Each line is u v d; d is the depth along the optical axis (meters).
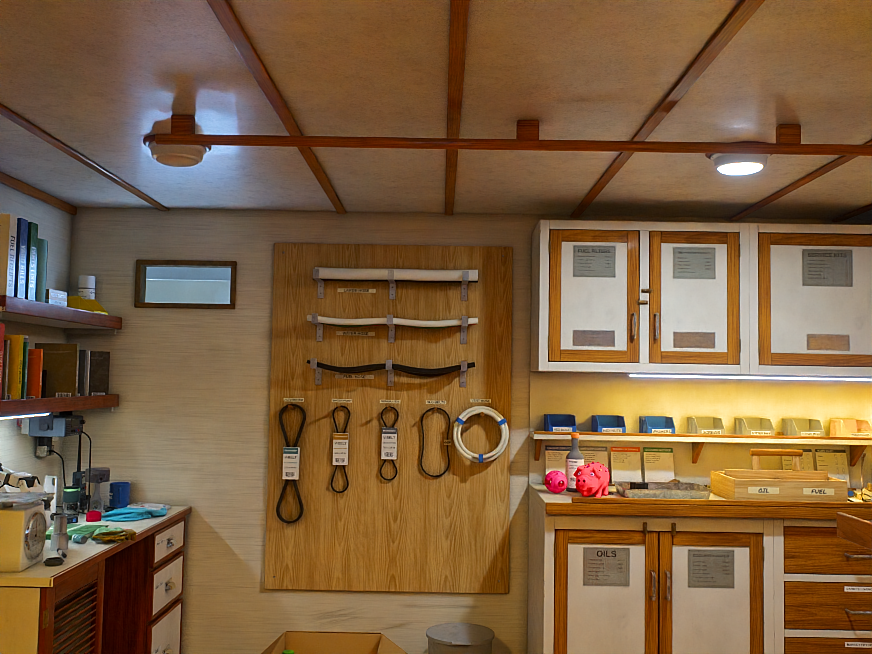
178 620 3.516
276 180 3.121
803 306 3.334
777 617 3.034
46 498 2.630
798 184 2.997
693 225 3.351
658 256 3.344
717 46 1.783
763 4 1.605
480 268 3.652
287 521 3.553
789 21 1.678
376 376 3.626
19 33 1.805
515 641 3.572
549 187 3.156
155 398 3.640
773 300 3.336
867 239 3.344
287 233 3.680
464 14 1.648
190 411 3.636
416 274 3.517
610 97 2.145
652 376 3.370
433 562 3.578
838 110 2.215
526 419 3.627
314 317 3.488
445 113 2.298
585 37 1.773
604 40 1.787
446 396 3.620
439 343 3.633
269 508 3.595
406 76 2.021
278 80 2.064
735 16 1.636
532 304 3.591
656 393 3.621
